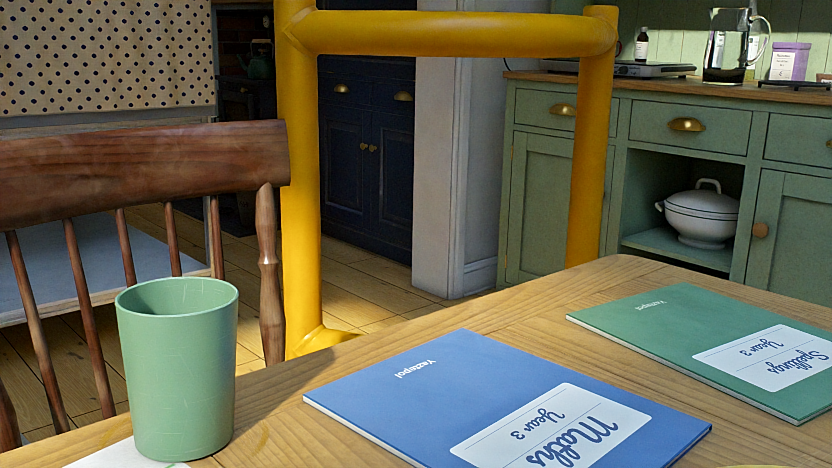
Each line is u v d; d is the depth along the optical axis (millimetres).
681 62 2509
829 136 1792
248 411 515
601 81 1644
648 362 606
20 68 1895
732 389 552
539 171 2505
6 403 710
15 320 2036
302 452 467
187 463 452
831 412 532
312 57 1372
